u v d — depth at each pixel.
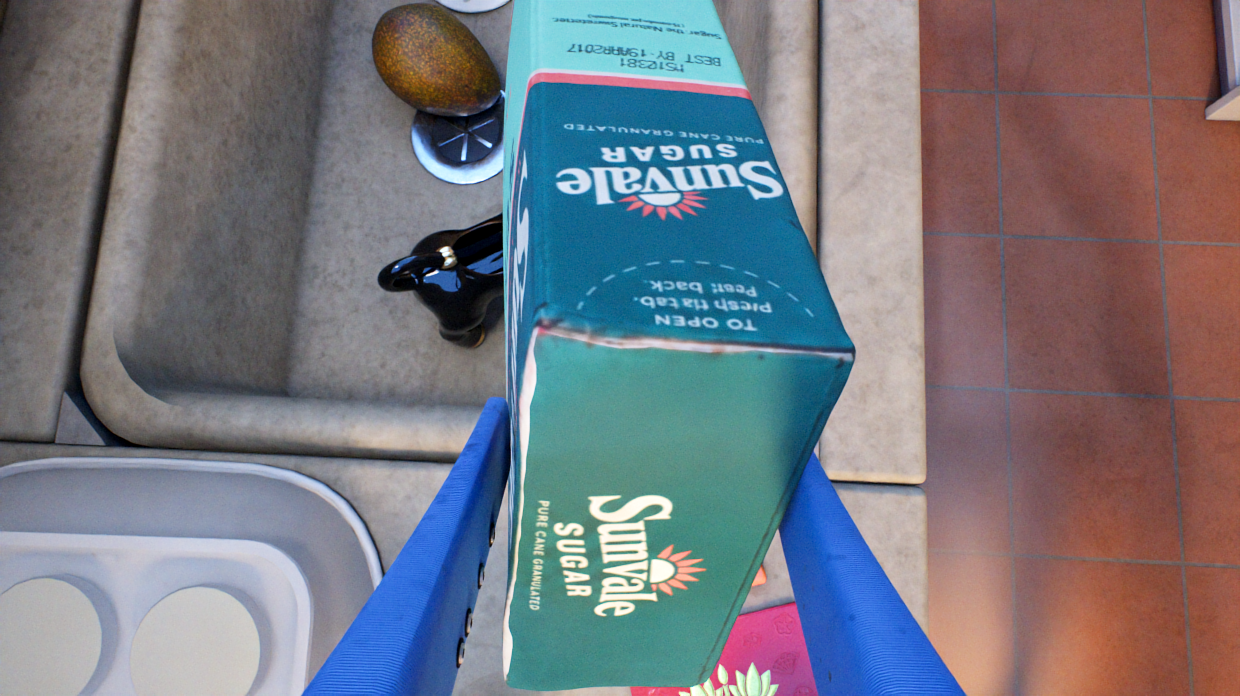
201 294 0.501
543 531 0.113
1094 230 1.312
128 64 0.476
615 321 0.091
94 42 0.469
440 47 0.571
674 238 0.104
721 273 0.100
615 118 0.125
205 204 0.502
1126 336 1.280
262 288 0.567
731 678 0.395
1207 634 1.197
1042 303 1.293
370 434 0.424
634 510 0.111
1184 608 1.205
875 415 0.416
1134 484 1.239
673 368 0.093
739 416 0.100
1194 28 1.369
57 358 0.436
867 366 0.421
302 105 0.614
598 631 0.135
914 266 0.430
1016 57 1.370
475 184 0.626
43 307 0.441
